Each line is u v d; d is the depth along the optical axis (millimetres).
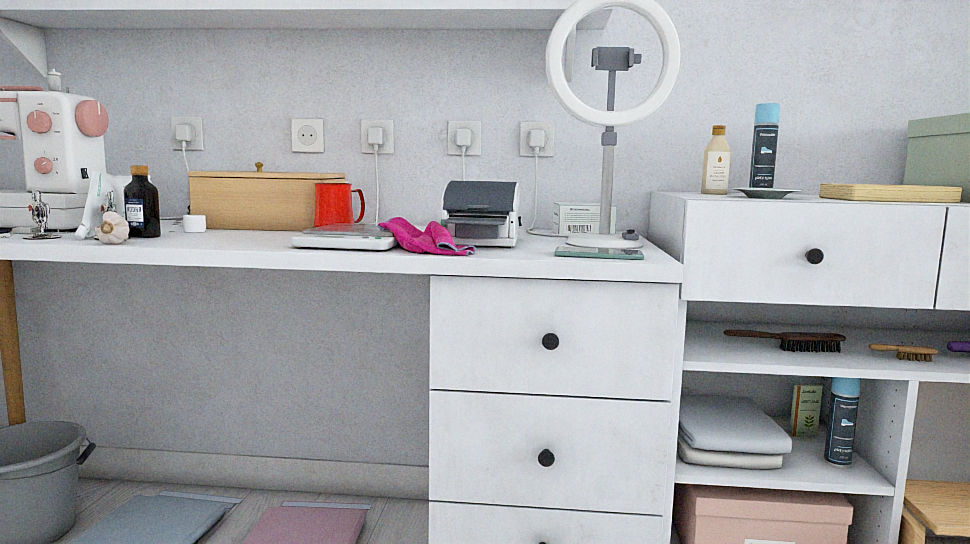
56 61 1648
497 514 1141
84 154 1339
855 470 1305
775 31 1484
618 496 1116
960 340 1433
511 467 1125
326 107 1604
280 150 1632
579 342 1079
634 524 1121
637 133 1547
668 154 1548
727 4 1484
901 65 1471
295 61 1593
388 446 1732
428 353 1681
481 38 1545
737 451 1294
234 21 1491
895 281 1148
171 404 1771
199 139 1637
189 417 1772
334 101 1600
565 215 1422
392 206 1629
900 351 1272
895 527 1250
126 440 1801
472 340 1095
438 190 1612
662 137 1543
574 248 1133
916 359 1274
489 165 1590
